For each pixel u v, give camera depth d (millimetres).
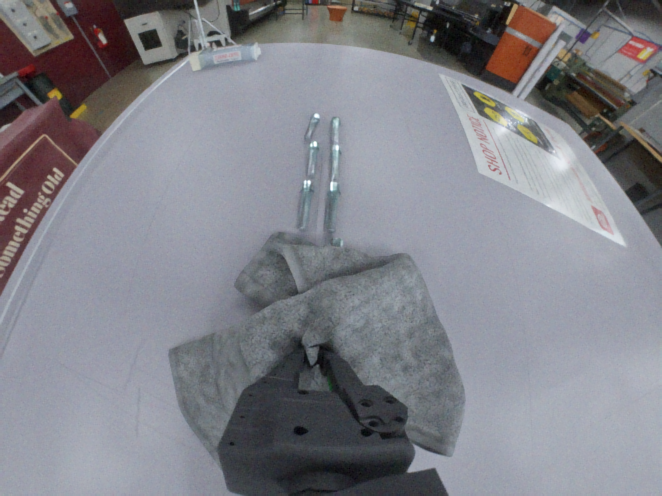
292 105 299
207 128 270
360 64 411
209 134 263
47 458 78
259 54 428
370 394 73
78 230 186
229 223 203
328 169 239
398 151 263
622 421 107
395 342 141
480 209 233
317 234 203
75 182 208
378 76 382
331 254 164
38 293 143
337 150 235
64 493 69
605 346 152
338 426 54
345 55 439
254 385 83
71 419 98
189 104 306
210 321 162
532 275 197
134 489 85
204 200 213
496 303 180
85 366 123
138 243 186
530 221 235
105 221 194
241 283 158
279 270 165
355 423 56
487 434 122
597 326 165
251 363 120
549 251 215
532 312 176
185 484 95
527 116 433
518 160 301
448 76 458
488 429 124
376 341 140
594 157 423
